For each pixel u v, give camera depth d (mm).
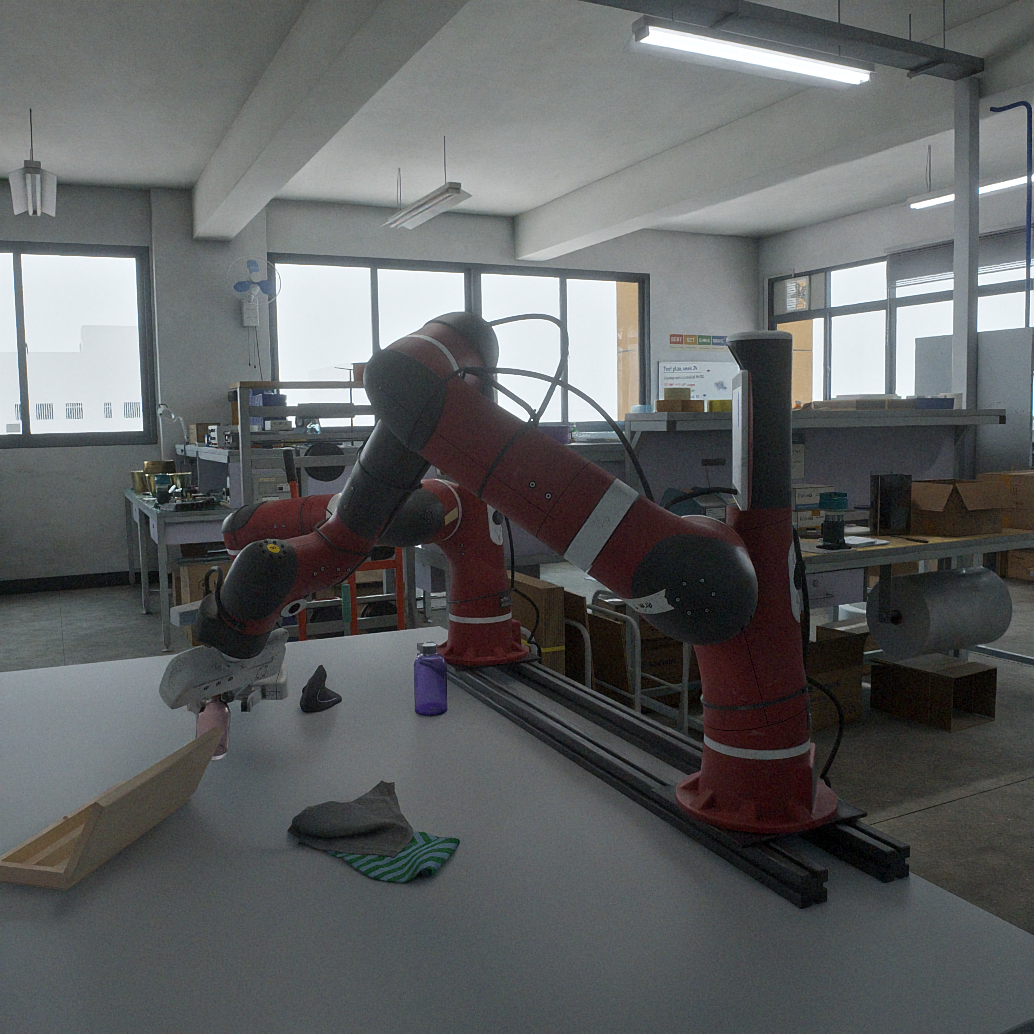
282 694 1568
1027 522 3907
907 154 7018
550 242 8509
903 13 4501
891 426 4421
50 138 6217
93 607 6905
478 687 1915
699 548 1027
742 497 1108
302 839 1265
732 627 1035
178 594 6313
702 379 10198
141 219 7704
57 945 1015
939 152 6959
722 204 8686
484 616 2039
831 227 9417
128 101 5564
